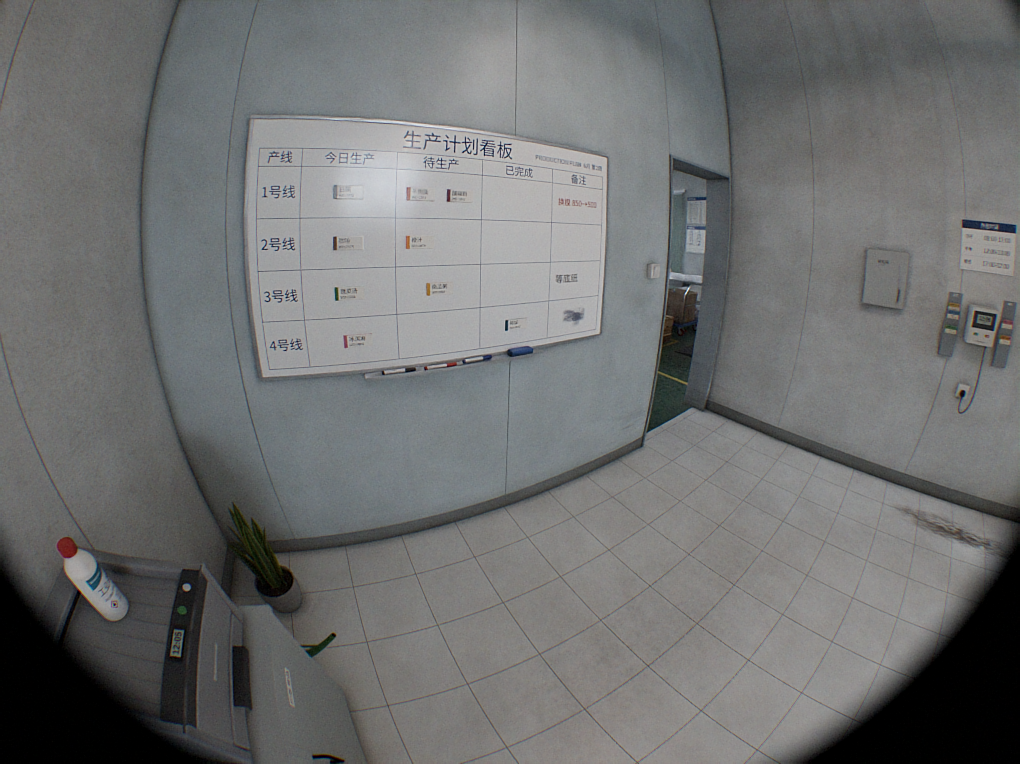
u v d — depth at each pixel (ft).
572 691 1.775
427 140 4.035
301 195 3.419
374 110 3.719
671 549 3.916
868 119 4.194
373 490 4.170
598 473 6.235
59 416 0.936
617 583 3.436
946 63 2.067
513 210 4.711
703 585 3.034
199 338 2.986
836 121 4.918
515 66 4.519
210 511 2.942
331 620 2.534
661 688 1.577
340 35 3.353
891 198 4.021
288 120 3.221
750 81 6.733
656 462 6.391
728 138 7.614
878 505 2.948
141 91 2.080
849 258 5.040
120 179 2.016
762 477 5.119
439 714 1.455
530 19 4.534
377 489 4.199
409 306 4.170
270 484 3.440
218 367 3.115
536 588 3.489
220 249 3.059
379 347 4.035
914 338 3.544
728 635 2.042
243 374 3.275
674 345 14.343
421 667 2.097
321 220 3.563
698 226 22.642
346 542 3.982
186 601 0.713
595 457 6.308
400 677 1.902
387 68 3.705
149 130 2.409
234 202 3.086
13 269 0.680
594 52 5.180
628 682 1.777
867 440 4.149
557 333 5.318
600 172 5.395
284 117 3.183
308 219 3.490
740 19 6.462
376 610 2.879
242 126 3.003
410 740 1.047
